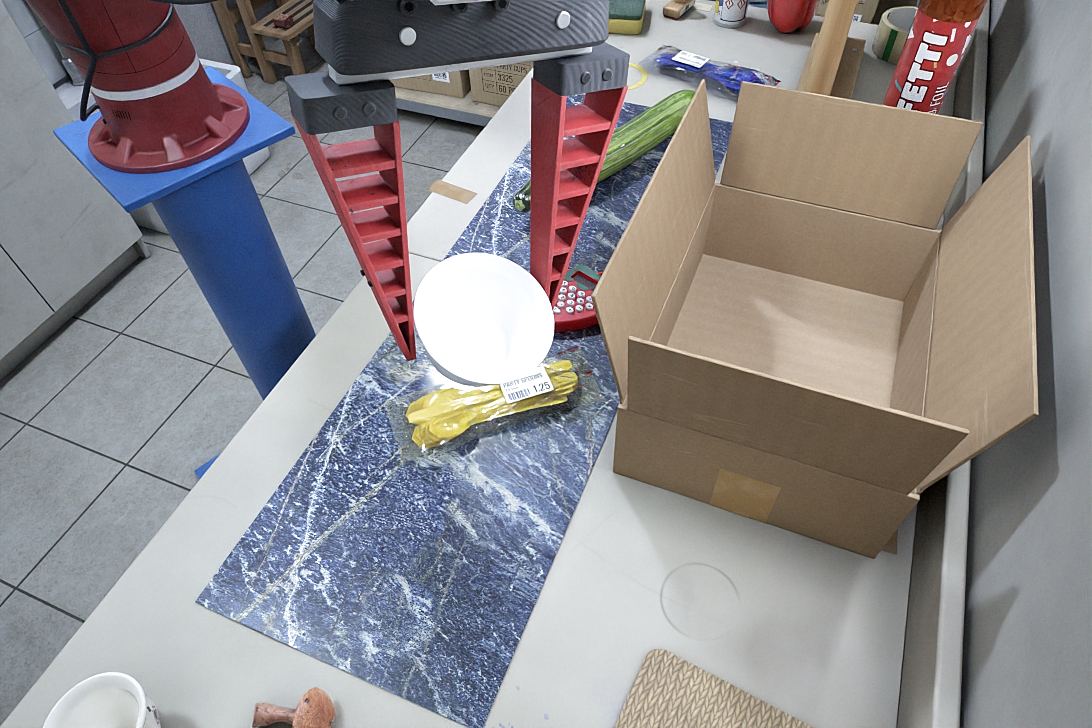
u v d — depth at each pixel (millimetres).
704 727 503
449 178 928
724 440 542
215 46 2791
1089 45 583
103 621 569
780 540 595
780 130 684
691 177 658
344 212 264
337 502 629
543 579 578
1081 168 523
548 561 588
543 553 593
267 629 559
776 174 711
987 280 544
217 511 629
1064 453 420
